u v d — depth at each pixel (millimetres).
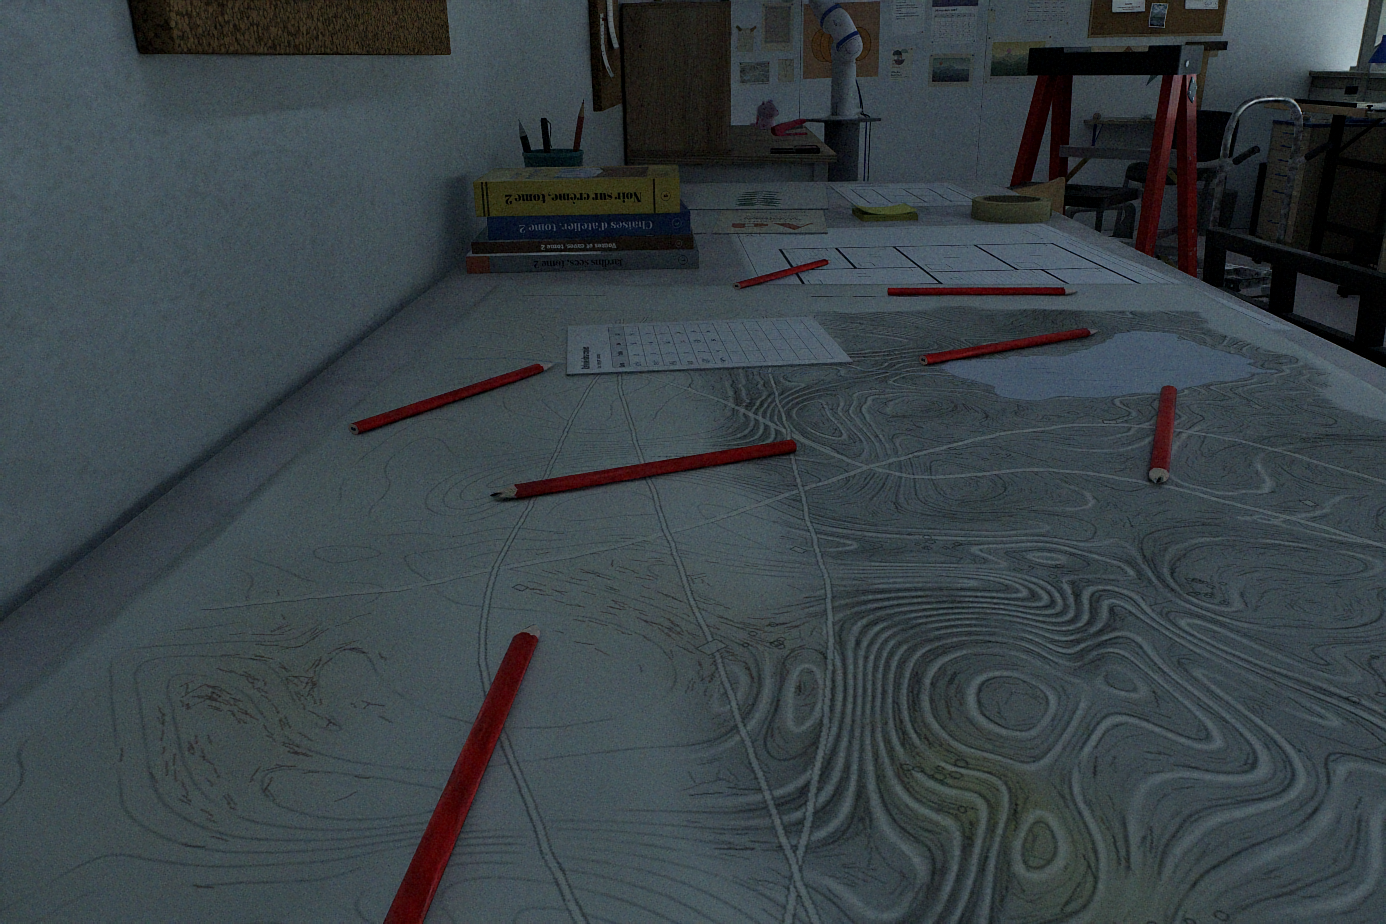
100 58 534
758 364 785
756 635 423
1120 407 685
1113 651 407
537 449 628
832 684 389
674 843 312
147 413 576
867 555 489
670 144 3172
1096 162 7313
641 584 465
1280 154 6504
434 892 290
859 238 1331
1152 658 402
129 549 508
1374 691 380
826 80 7181
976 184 1858
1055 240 1294
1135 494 551
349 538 515
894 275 1106
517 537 513
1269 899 288
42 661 413
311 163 804
